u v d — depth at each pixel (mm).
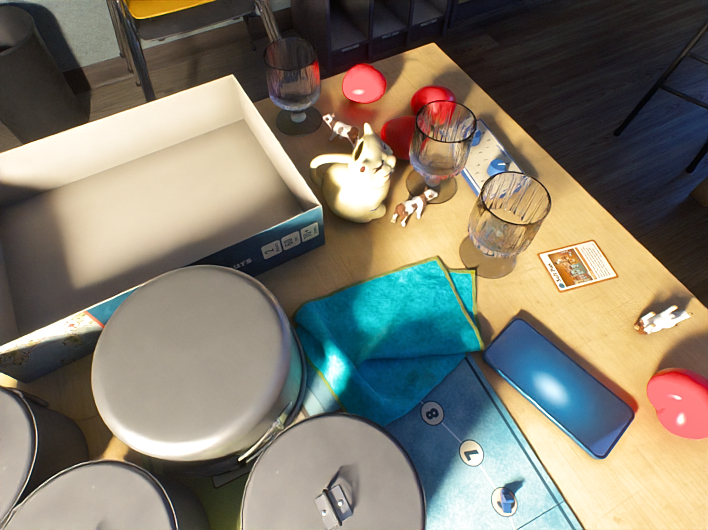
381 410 469
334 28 1975
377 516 349
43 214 636
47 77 1547
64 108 1652
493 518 439
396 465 369
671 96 1880
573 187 659
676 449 473
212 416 381
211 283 438
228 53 2049
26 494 376
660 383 469
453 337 521
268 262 573
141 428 376
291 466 369
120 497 358
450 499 448
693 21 2158
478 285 575
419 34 2067
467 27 2144
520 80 1939
